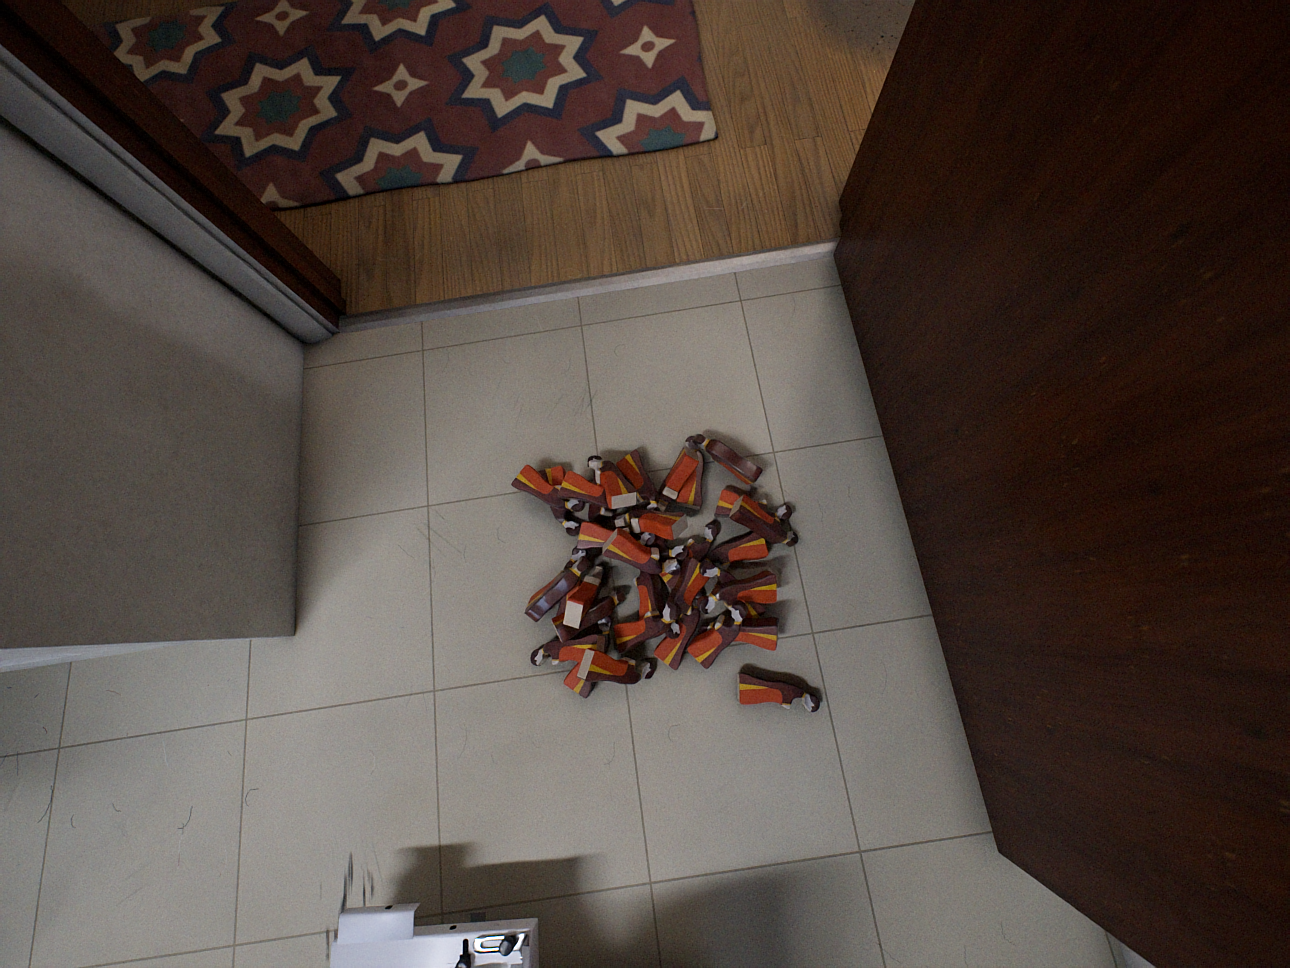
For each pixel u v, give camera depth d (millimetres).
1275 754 349
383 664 823
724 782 759
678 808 753
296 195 1054
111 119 589
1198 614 386
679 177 1035
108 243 634
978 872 716
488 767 778
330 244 1032
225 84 1143
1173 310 371
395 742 793
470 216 1034
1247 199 317
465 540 867
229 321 804
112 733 815
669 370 929
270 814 775
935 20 577
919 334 708
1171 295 371
